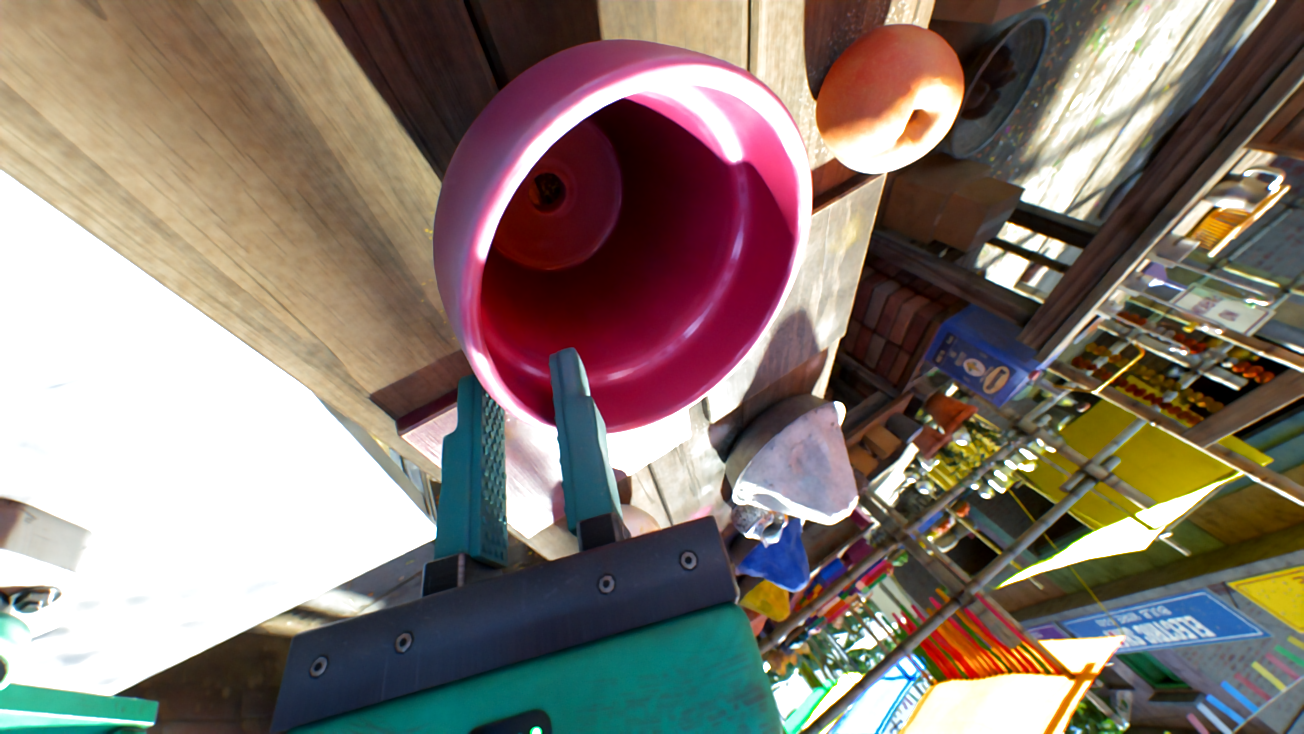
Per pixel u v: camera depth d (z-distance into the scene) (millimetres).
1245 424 1488
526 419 144
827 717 2052
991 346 1537
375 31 153
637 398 199
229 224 165
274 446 409
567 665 89
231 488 413
